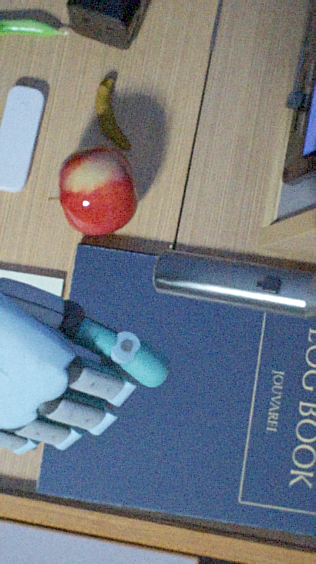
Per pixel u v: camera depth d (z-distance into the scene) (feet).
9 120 3.196
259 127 3.238
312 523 3.015
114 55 3.268
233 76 3.260
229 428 3.052
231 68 3.264
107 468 3.034
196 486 3.028
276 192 2.987
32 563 4.292
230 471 3.035
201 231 3.191
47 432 2.005
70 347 1.921
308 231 2.691
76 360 1.921
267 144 3.230
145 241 3.185
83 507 3.072
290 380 3.073
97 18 3.083
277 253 3.182
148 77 3.258
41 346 1.883
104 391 1.989
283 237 2.844
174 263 2.424
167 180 3.212
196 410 3.059
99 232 3.036
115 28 3.108
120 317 3.096
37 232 3.187
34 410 1.920
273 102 3.249
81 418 1.999
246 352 3.084
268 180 3.214
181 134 3.233
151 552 4.301
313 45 2.877
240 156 3.224
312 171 2.711
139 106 3.245
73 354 1.914
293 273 2.344
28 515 3.007
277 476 3.034
